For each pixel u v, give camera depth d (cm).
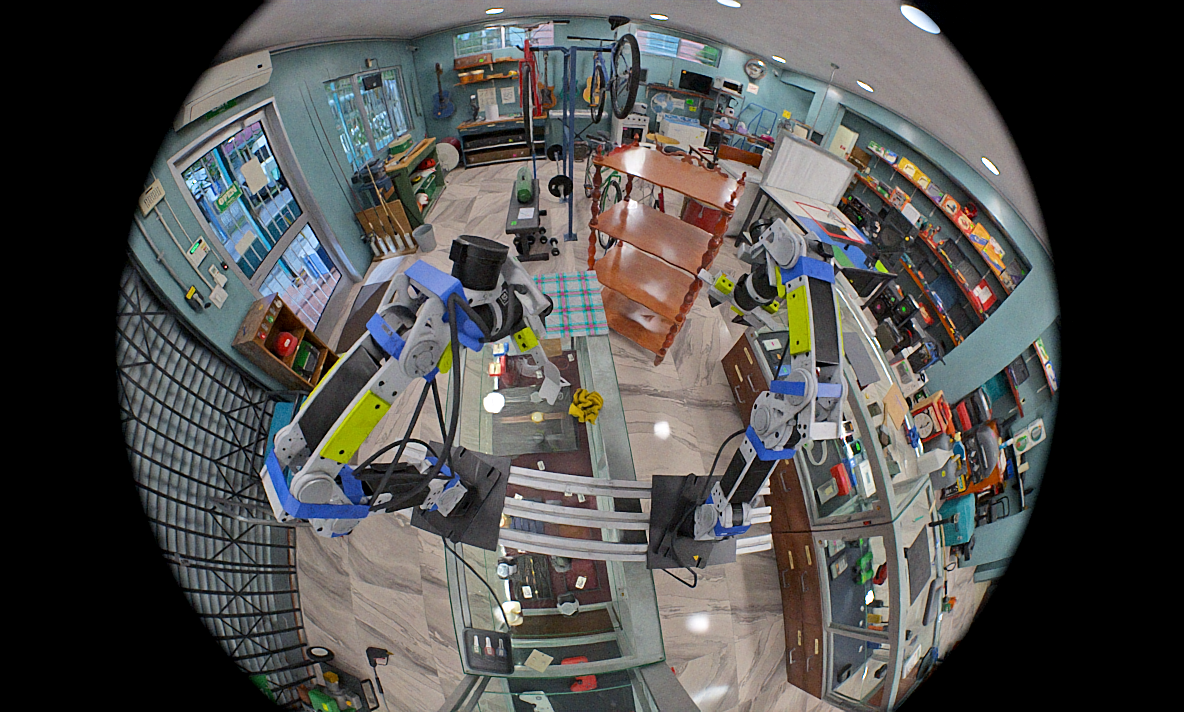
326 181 148.0
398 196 231.9
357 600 84.0
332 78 99.1
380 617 82.1
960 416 108.8
